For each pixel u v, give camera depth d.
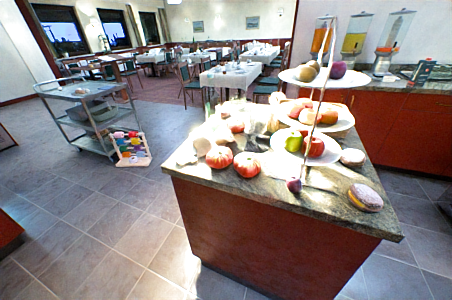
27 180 2.004
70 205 1.672
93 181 1.933
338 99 1.635
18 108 4.186
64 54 5.342
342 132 0.804
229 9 7.685
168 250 1.280
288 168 0.679
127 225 1.465
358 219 0.490
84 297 1.074
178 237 1.357
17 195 1.817
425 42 1.661
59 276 1.176
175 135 2.697
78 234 1.421
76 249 1.321
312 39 1.987
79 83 2.376
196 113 3.371
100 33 5.943
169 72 6.592
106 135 2.500
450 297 0.988
